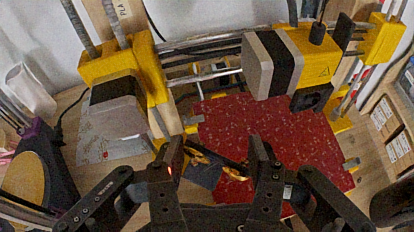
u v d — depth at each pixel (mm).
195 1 460
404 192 213
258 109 346
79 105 523
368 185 343
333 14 295
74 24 125
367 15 216
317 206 87
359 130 410
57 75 531
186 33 538
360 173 360
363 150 384
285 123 328
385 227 265
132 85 158
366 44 205
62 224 67
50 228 242
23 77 385
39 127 419
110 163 428
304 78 161
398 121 858
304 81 164
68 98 543
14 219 173
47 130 429
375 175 350
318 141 306
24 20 346
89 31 453
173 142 141
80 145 453
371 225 59
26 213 196
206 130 335
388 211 246
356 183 351
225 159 148
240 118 340
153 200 81
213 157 147
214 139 326
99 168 424
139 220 363
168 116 337
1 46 364
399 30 168
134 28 196
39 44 423
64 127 491
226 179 293
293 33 153
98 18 174
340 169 278
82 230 71
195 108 358
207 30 542
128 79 159
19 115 364
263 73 140
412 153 755
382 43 188
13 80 359
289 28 156
